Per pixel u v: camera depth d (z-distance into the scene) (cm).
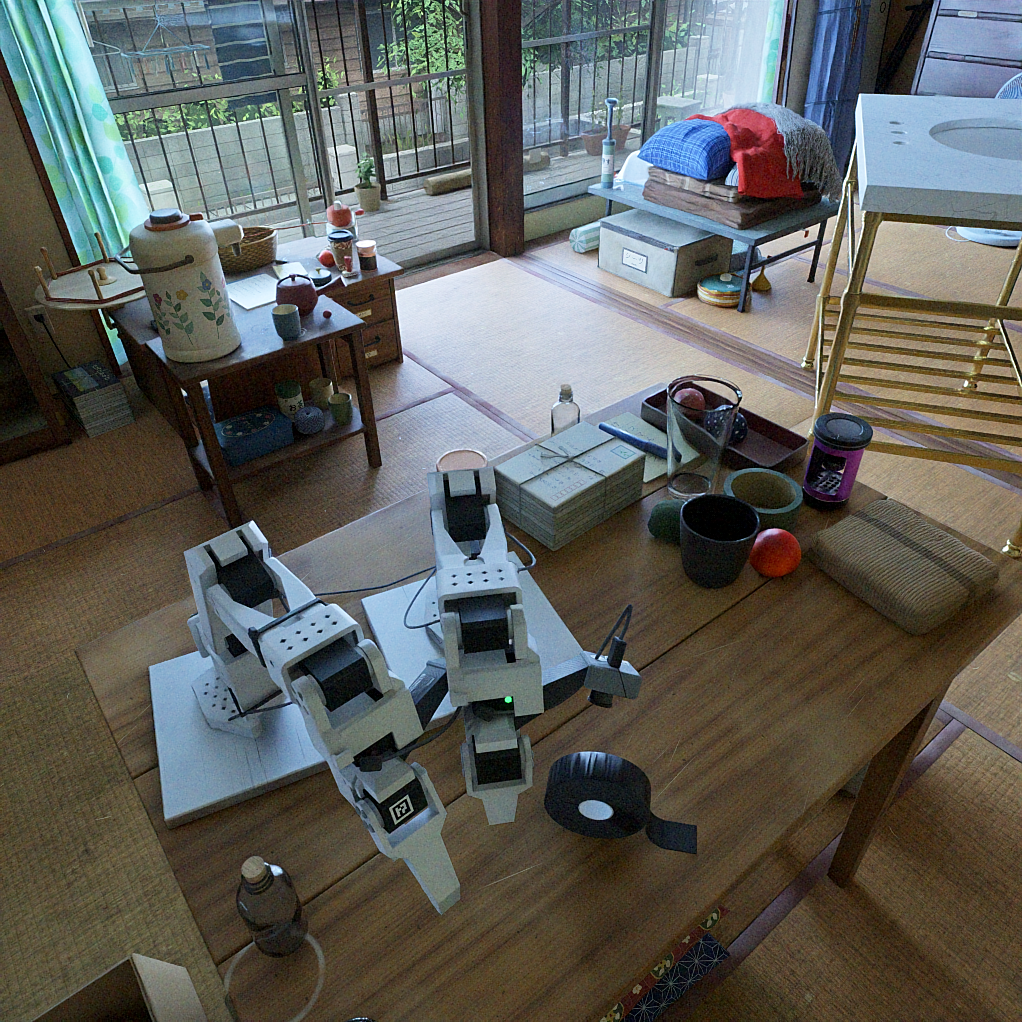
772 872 132.8
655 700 75.7
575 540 94.7
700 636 82.0
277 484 224.9
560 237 382.1
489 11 305.7
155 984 101.7
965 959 121.4
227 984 56.6
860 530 89.1
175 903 131.0
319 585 89.5
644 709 74.8
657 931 58.8
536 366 277.9
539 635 80.6
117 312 237.3
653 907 60.2
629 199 323.6
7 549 204.6
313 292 203.6
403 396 263.1
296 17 269.4
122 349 281.0
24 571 197.6
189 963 123.5
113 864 136.6
